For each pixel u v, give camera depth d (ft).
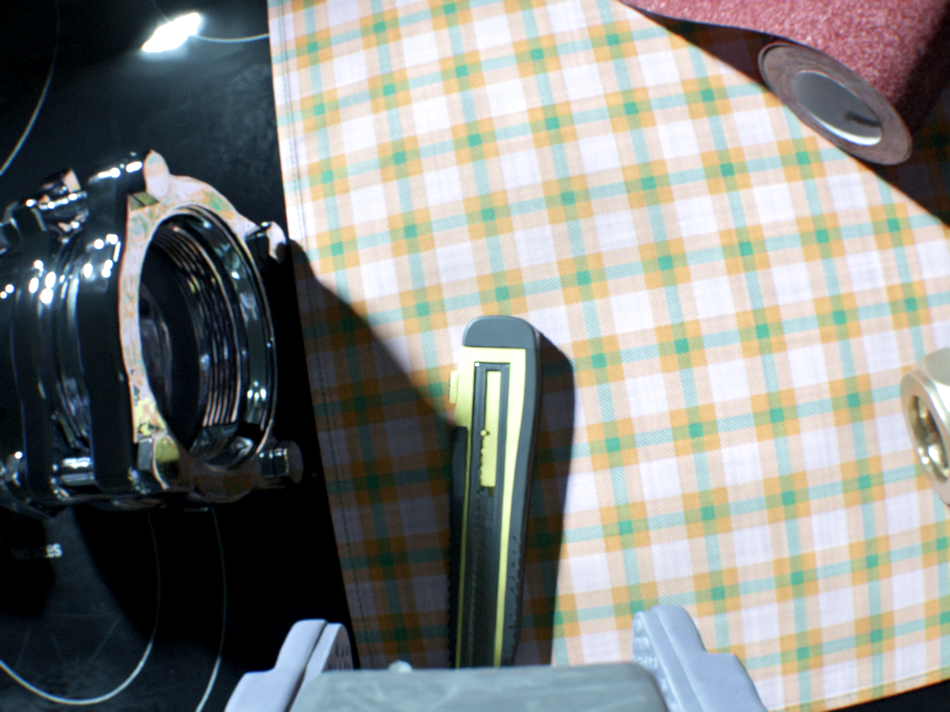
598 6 0.943
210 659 1.048
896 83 0.680
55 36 1.151
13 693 1.140
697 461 0.907
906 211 0.855
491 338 0.919
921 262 0.851
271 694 0.406
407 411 0.982
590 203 0.941
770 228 0.894
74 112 1.129
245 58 1.060
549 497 0.943
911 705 0.842
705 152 0.912
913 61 0.677
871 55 0.677
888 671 0.843
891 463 0.855
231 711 0.388
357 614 0.991
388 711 0.194
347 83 1.012
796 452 0.882
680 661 0.427
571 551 0.936
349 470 0.997
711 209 0.910
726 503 0.898
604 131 0.939
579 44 0.947
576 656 0.930
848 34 0.683
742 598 0.890
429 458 0.975
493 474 0.922
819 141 0.881
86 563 1.099
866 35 0.678
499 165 0.965
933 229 0.847
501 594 0.911
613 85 0.937
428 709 0.195
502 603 0.911
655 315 0.922
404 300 0.987
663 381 0.918
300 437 1.023
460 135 0.977
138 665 1.077
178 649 1.060
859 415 0.866
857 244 0.870
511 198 0.961
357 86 1.009
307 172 1.020
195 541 1.055
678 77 0.920
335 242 1.008
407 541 0.979
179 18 1.090
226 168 1.059
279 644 1.025
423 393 0.979
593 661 0.926
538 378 0.908
